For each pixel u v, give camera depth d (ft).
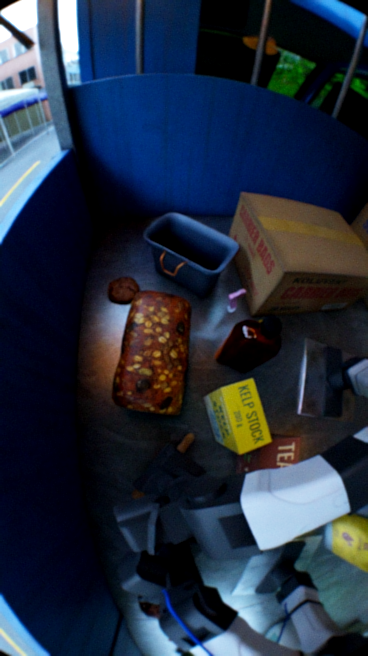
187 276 1.613
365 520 0.556
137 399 1.052
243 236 1.598
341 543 0.660
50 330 1.097
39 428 0.821
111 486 1.130
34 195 0.800
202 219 2.216
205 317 1.689
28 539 0.394
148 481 0.843
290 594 0.408
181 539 0.450
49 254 1.075
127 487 1.138
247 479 0.468
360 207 1.889
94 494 1.088
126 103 0.931
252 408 0.901
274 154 1.449
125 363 1.118
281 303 1.521
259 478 0.444
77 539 0.730
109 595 0.601
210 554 0.342
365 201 1.764
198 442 1.302
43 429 0.855
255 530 0.324
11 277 0.716
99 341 1.558
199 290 1.672
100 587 0.593
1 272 0.641
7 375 0.661
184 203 2.073
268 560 0.836
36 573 0.285
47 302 1.072
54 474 0.820
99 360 1.498
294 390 1.472
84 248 1.719
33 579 0.243
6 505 0.398
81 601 0.346
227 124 1.188
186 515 0.410
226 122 1.169
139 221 2.152
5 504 0.396
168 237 1.715
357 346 1.664
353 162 1.277
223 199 2.044
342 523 0.747
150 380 1.079
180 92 0.887
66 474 0.942
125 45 0.454
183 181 1.796
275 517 0.317
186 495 0.475
